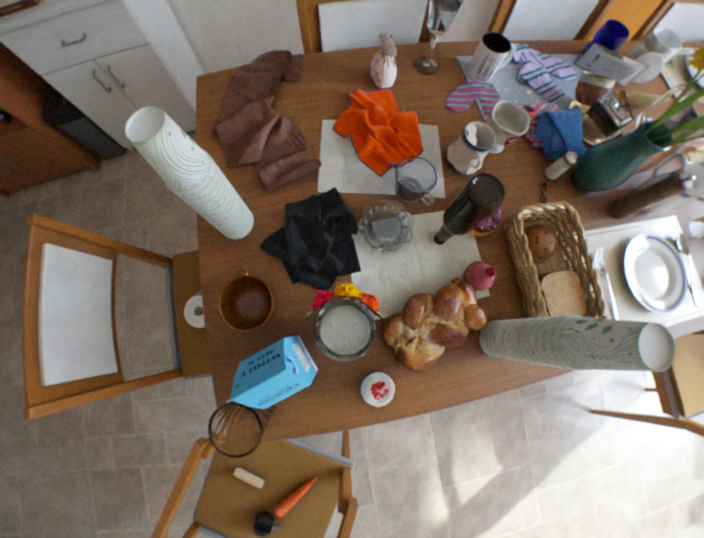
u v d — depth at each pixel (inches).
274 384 13.09
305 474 30.82
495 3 52.92
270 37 55.05
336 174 24.88
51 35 31.53
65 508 45.02
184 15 46.35
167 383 49.97
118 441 47.75
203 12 46.71
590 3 27.00
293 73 27.11
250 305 22.51
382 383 19.80
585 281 23.00
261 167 24.73
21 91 39.89
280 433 20.98
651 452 46.55
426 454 47.62
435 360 20.38
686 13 27.98
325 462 31.10
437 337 19.62
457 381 21.65
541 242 21.72
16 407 48.57
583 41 28.76
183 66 48.40
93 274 25.16
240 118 25.25
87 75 38.63
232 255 23.58
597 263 23.09
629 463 46.28
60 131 47.96
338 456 32.06
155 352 51.04
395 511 45.68
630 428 47.60
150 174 58.09
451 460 47.32
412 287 23.02
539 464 46.78
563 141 23.90
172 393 49.63
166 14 42.50
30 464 46.46
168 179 13.80
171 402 49.31
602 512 44.65
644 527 43.79
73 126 47.05
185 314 31.43
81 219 56.30
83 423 48.28
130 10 31.96
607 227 23.87
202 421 48.73
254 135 24.34
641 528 43.78
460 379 21.67
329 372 21.87
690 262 22.55
